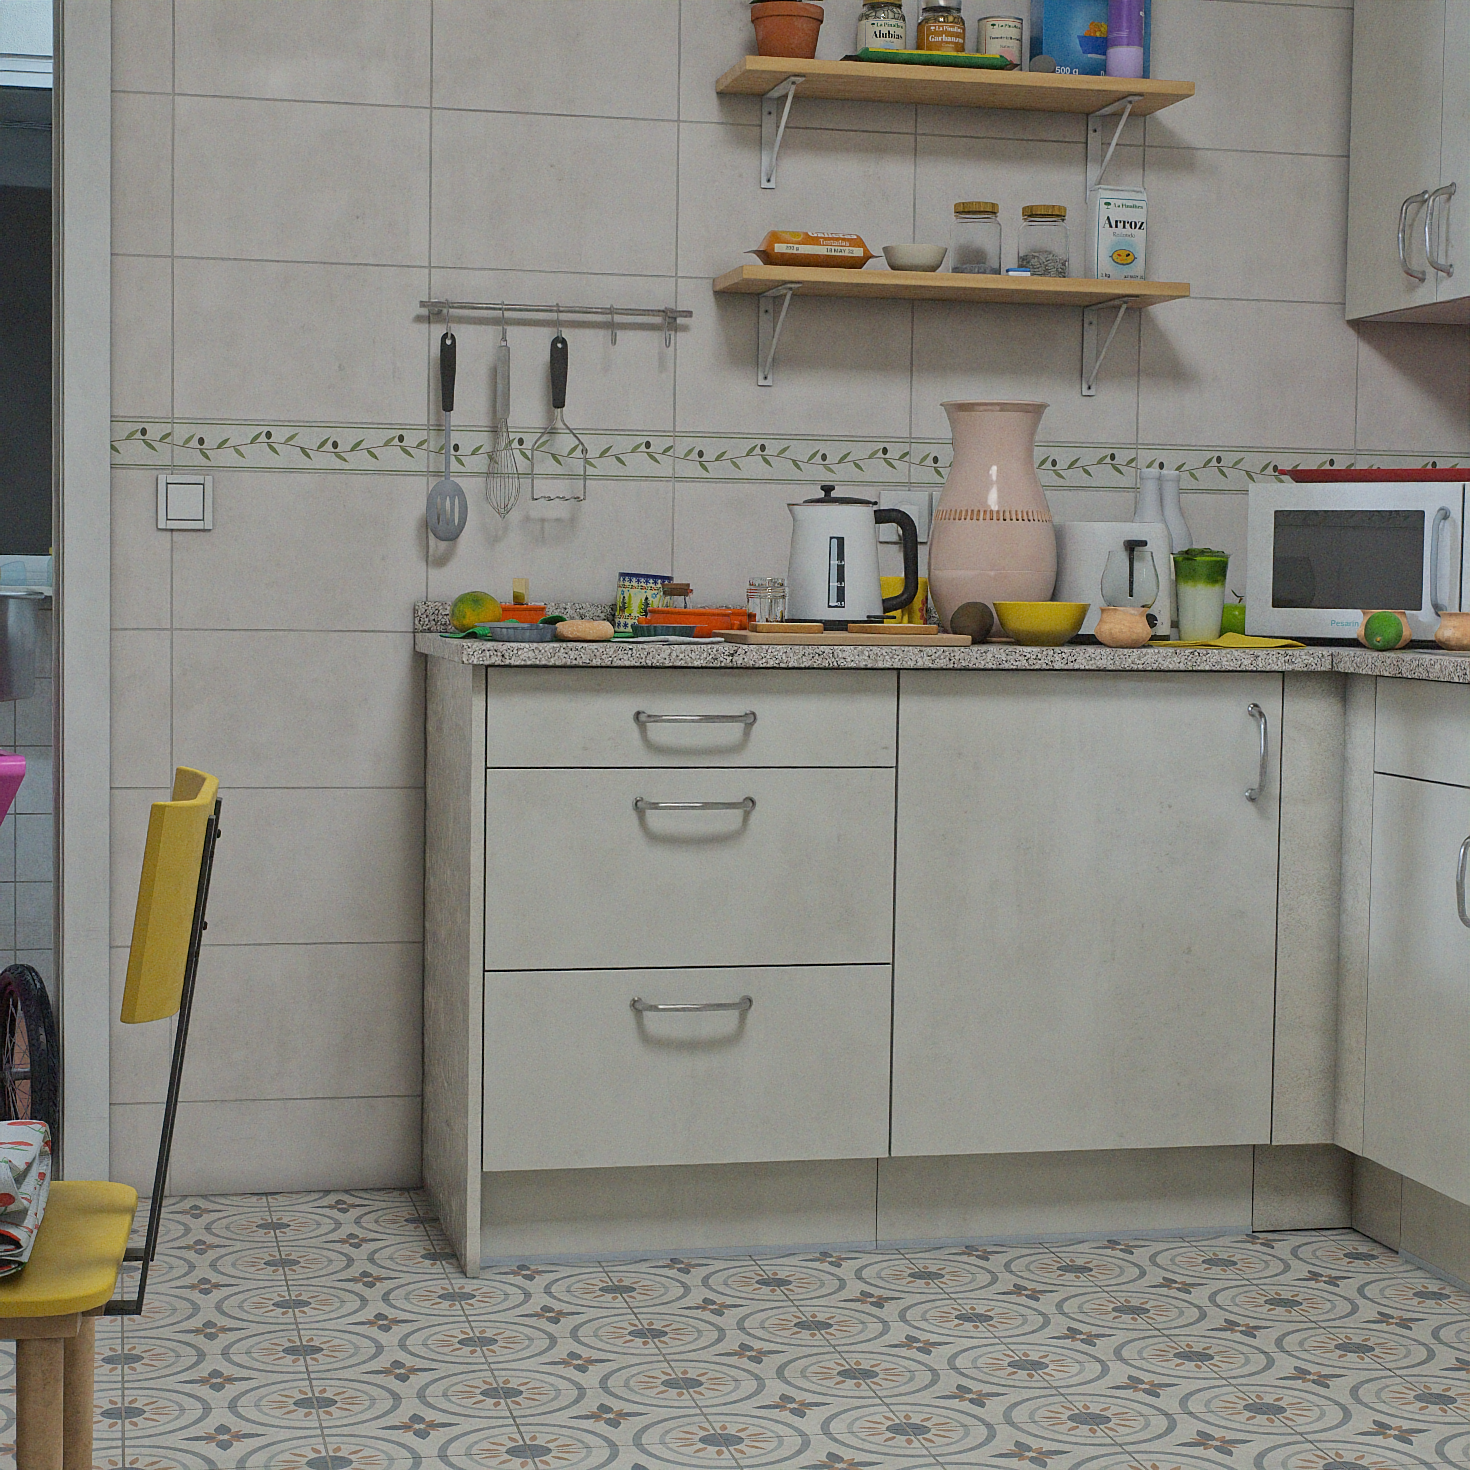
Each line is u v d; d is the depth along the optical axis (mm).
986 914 4007
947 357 4542
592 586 4432
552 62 4366
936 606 4273
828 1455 3112
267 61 4266
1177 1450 3149
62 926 4278
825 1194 4046
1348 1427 3245
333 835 4362
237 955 4339
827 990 3960
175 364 4263
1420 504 4228
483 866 3837
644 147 4407
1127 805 4046
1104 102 4457
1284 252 4665
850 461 4515
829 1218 4049
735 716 3862
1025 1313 3725
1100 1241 4137
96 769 4263
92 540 4241
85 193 4207
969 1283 3879
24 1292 2068
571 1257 3963
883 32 4376
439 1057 4192
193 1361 3442
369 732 4365
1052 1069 4045
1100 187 4464
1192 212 4623
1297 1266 4004
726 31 4426
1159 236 4613
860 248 4314
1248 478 4675
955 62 4303
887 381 4521
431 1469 3043
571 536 4419
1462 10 4277
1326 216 4678
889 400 4524
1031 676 4000
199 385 4273
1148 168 4601
